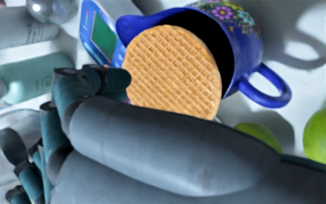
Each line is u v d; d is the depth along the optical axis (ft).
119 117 0.320
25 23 1.550
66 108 0.361
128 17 0.993
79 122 0.332
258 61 1.033
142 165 0.297
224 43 1.273
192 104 0.958
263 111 1.284
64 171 0.357
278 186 0.250
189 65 0.917
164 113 0.318
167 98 0.991
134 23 1.010
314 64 1.139
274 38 1.184
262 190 0.251
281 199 0.243
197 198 0.274
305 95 1.185
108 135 0.315
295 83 1.191
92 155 0.333
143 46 0.969
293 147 1.263
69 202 0.345
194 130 0.292
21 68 1.520
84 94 0.382
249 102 1.303
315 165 0.268
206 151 0.276
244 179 0.259
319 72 1.139
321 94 1.156
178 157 0.282
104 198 0.317
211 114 0.935
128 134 0.307
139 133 0.303
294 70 1.180
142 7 1.433
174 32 0.901
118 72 0.547
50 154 0.392
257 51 1.004
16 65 1.522
